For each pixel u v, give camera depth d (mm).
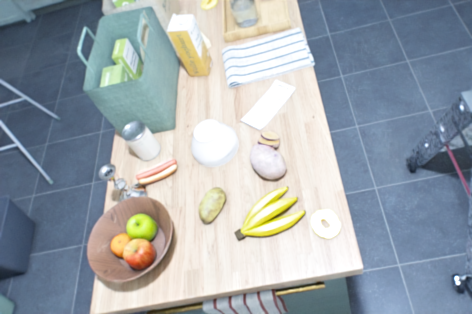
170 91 1322
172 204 1155
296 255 994
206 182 1171
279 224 1015
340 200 1049
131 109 1214
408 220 1886
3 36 3578
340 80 2446
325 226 1019
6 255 2044
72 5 3601
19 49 3406
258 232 1019
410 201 1934
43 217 2365
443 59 2362
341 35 2657
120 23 1349
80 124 2734
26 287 2133
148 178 1184
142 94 1166
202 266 1032
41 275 2153
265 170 1081
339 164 2129
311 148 1157
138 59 1436
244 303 1068
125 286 1048
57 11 3611
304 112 1234
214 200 1080
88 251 1040
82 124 2730
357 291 1763
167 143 1286
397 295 1719
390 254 1819
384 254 1824
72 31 3383
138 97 1175
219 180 1165
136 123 1214
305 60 1344
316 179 1098
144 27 1238
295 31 1435
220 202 1087
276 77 1341
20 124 2870
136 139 1172
